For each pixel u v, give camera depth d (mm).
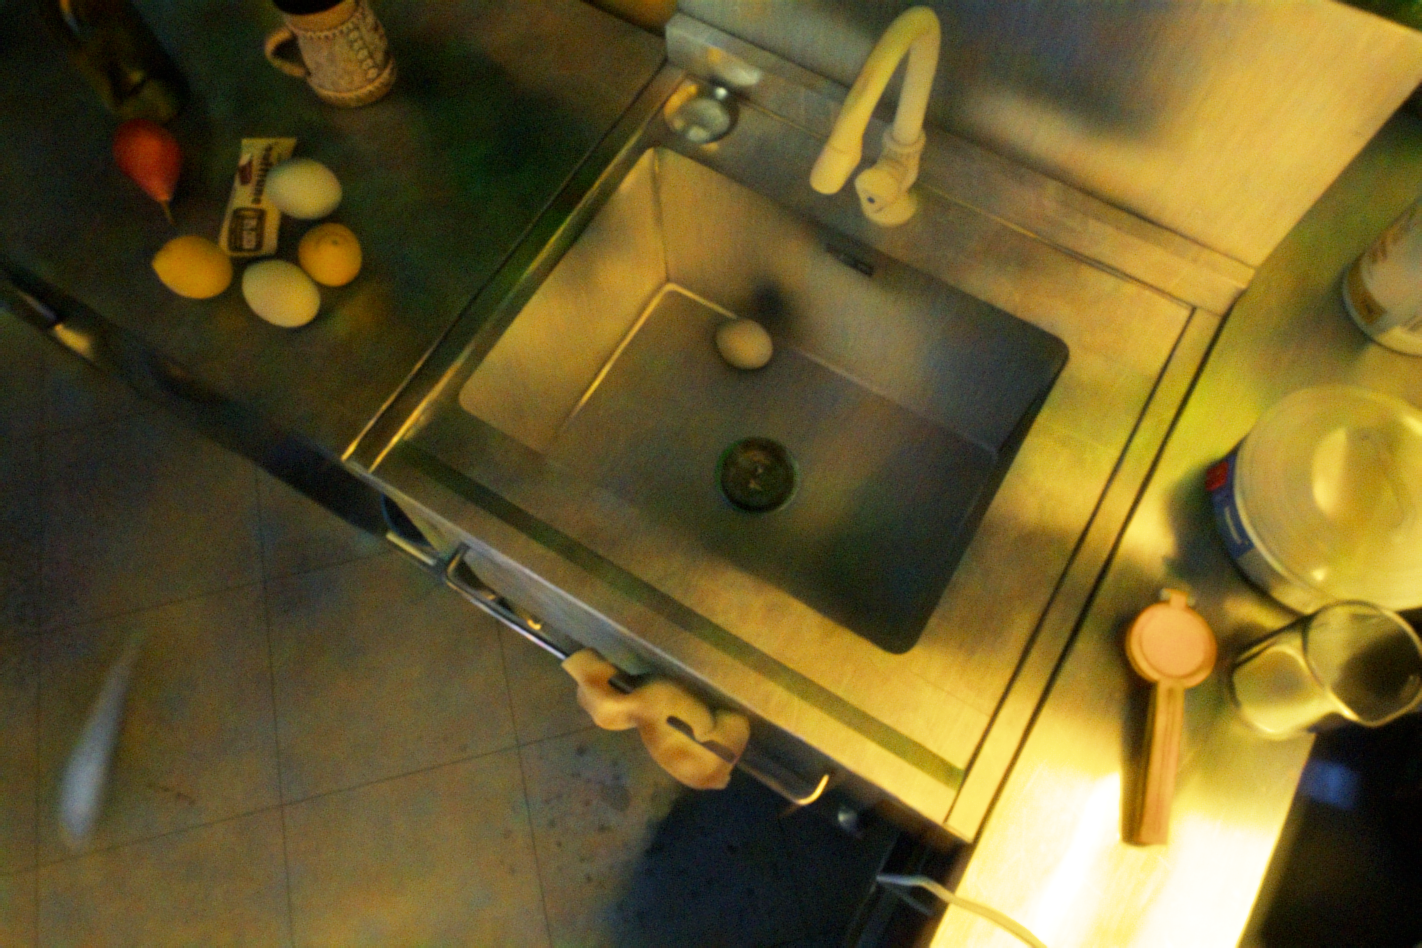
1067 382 1010
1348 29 752
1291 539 884
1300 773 855
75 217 1094
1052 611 911
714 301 1367
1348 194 1081
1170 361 1008
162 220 1090
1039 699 883
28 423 1947
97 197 1103
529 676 1745
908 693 894
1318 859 829
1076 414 996
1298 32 774
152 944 1592
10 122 1145
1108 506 949
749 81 1120
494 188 1100
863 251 1096
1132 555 930
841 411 1310
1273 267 1047
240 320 1041
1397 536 884
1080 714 876
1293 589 869
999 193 1053
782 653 909
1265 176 895
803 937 1582
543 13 1197
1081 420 993
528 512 964
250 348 1028
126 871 1634
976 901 820
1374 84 775
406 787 1678
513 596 1217
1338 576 845
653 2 1171
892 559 1233
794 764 1100
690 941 1583
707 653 901
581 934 1589
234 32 1192
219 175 1112
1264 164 885
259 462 1733
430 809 1664
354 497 1706
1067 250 1065
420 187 1102
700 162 1121
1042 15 882
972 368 1166
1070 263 1063
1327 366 1002
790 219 1120
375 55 1117
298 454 1738
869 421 1304
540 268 1070
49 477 1902
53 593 1815
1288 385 995
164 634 1783
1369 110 794
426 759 1695
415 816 1660
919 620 1100
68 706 1737
